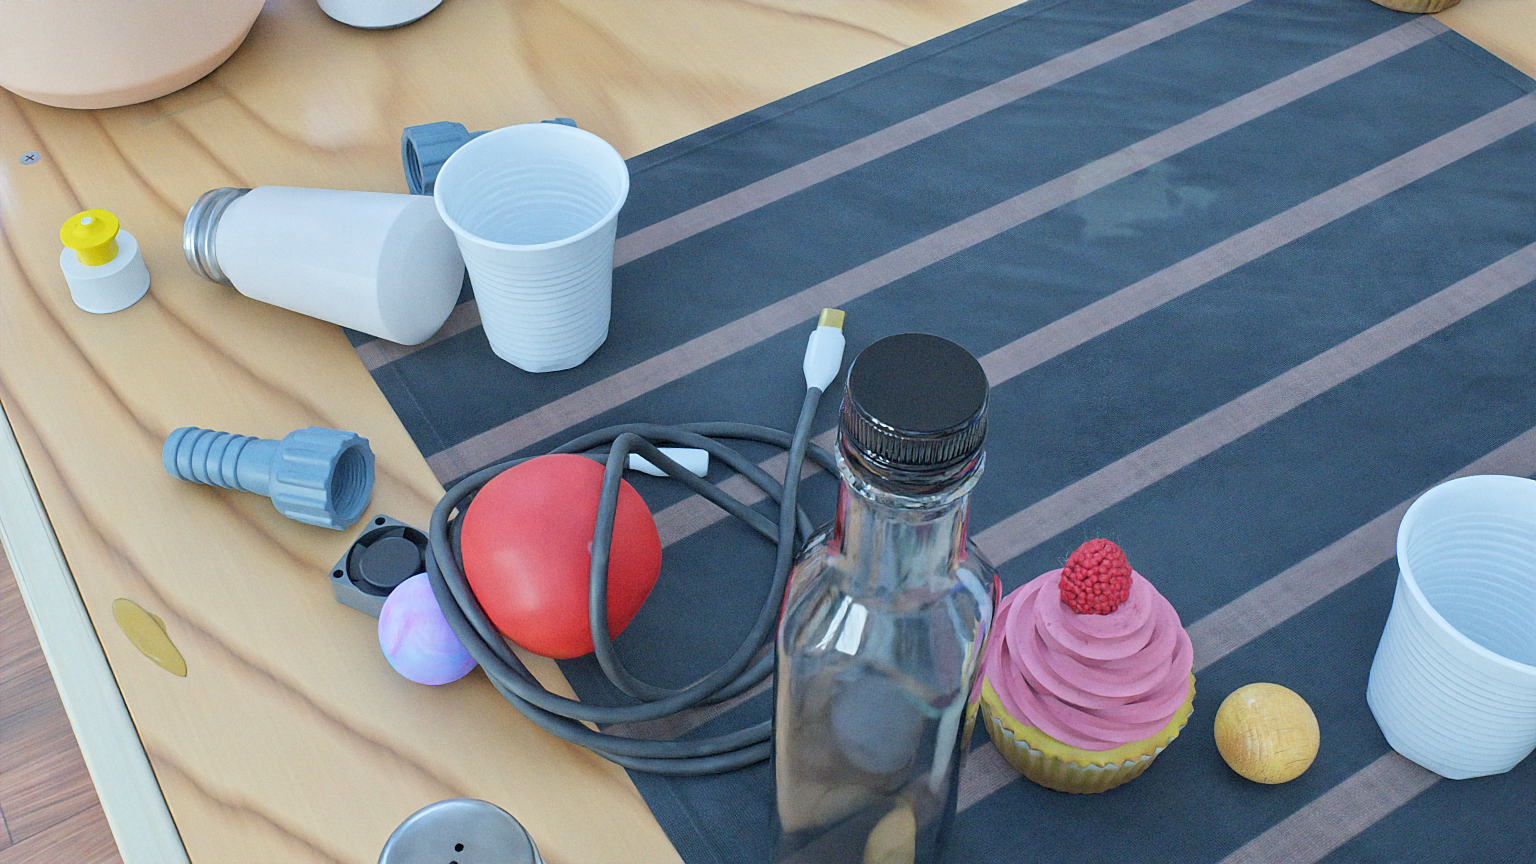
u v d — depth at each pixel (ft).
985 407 1.105
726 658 1.747
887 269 2.155
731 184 2.285
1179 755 1.649
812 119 2.379
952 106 2.388
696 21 2.565
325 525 1.862
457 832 1.230
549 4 2.611
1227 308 2.083
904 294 2.121
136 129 2.424
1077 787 1.604
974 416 1.095
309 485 1.813
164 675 1.761
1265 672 1.712
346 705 1.727
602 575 1.576
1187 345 2.041
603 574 1.576
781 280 2.147
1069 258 2.157
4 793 5.315
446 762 1.676
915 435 1.087
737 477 1.919
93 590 1.842
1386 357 2.015
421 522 1.893
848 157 2.316
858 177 2.286
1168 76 2.420
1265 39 2.475
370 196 2.014
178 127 2.424
